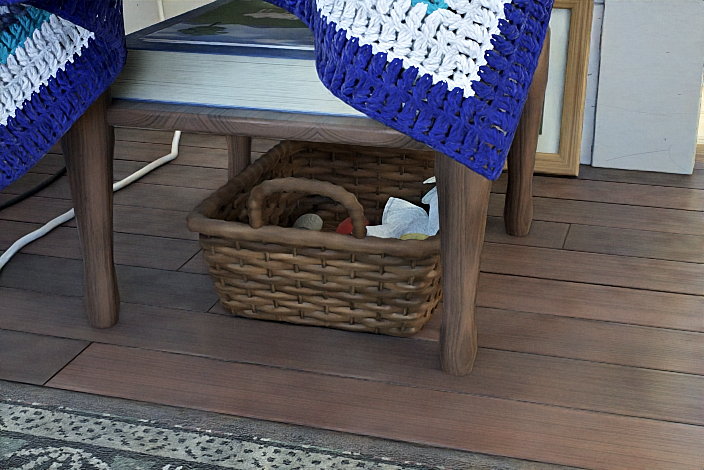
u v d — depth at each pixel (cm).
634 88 137.5
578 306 102.1
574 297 104.0
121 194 132.6
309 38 92.9
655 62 135.7
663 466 76.9
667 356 92.5
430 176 117.5
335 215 121.0
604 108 139.5
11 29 80.4
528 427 81.8
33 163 83.4
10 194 132.6
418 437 80.5
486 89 65.6
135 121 90.5
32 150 83.4
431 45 64.5
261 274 96.3
